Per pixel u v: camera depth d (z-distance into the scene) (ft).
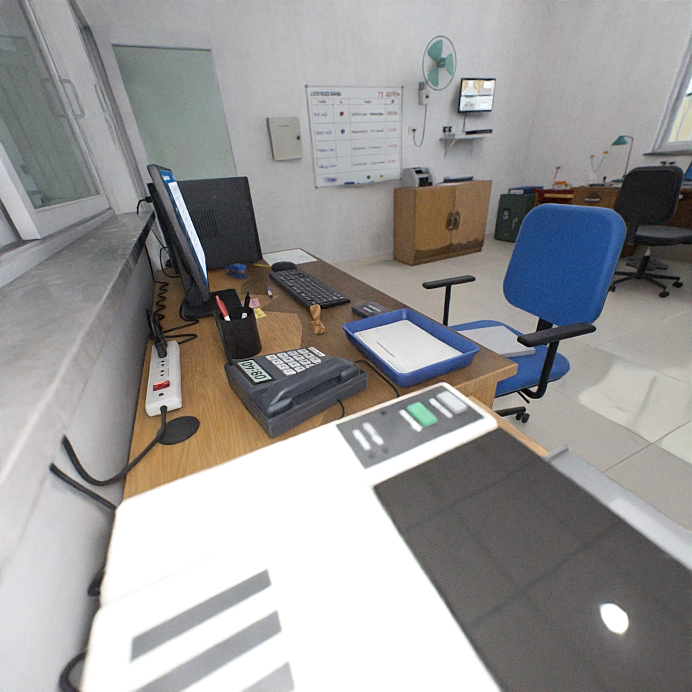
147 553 0.666
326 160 11.468
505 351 3.922
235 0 8.931
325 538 0.666
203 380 2.238
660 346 6.750
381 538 0.658
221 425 1.822
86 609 1.354
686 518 3.682
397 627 0.533
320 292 3.482
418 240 12.605
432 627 0.530
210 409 1.954
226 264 4.874
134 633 0.552
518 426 5.039
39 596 1.124
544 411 5.292
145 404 1.887
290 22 9.595
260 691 0.480
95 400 1.979
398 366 2.111
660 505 3.825
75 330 1.016
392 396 1.945
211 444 1.699
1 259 1.703
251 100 9.929
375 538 0.659
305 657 0.509
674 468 4.240
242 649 0.522
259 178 10.850
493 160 14.436
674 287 9.373
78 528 1.447
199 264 2.707
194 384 2.202
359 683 0.481
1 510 0.504
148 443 1.739
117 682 0.502
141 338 3.613
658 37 10.550
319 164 11.424
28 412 0.661
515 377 3.568
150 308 4.696
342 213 12.517
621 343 6.948
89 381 1.971
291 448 0.885
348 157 11.741
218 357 2.508
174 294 3.950
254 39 9.406
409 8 10.732
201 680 0.495
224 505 0.748
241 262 4.952
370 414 0.978
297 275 4.157
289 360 2.119
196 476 0.826
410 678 0.482
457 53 11.941
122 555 0.666
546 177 14.566
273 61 9.782
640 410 5.182
